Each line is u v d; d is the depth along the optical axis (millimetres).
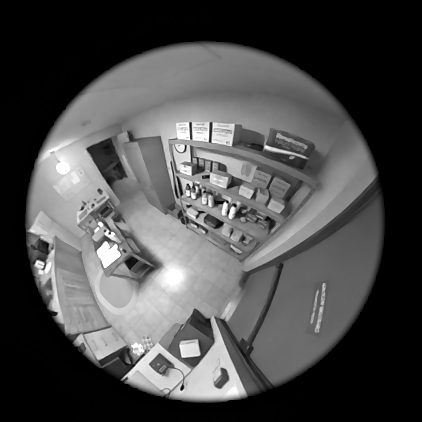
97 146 2984
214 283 1637
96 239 1008
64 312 436
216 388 171
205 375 303
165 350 537
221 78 320
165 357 490
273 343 326
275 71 151
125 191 3347
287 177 817
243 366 275
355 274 166
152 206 2795
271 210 840
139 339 945
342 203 302
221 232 1684
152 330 1082
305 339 199
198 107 784
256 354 343
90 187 1856
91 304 968
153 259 1867
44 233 804
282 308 490
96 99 233
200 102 730
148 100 631
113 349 585
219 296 1498
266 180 847
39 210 786
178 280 1653
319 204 454
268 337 394
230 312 1243
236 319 944
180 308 1361
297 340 228
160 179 1889
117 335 858
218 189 1010
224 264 1851
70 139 702
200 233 2157
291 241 712
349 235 267
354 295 129
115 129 1635
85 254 1732
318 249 478
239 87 419
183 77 305
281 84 232
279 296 608
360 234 201
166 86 399
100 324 804
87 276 1424
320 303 263
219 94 594
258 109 553
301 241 642
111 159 3856
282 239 825
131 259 1642
